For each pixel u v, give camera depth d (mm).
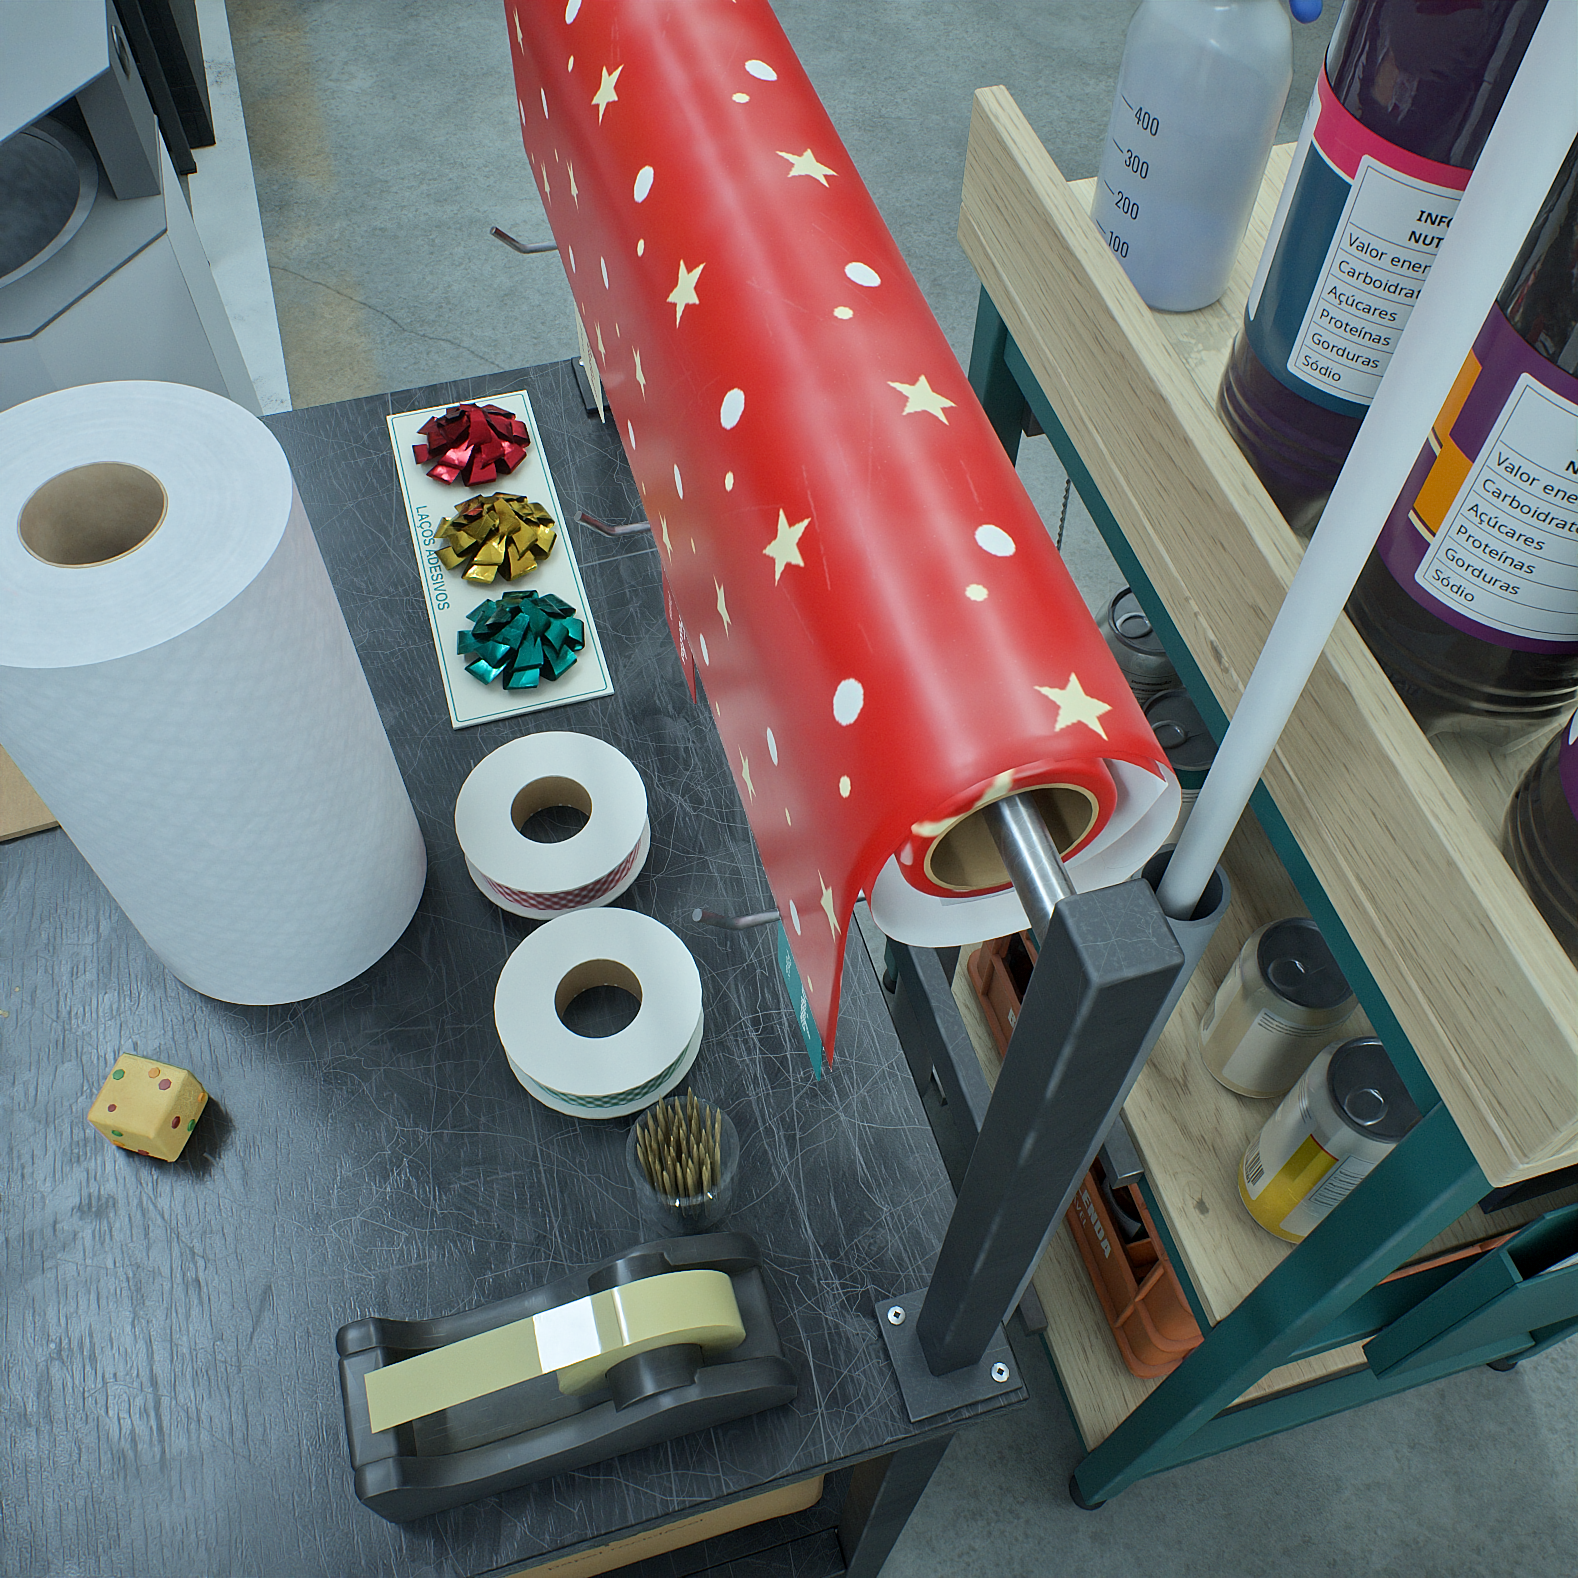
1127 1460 1046
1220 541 585
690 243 429
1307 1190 778
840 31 2397
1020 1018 330
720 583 421
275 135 2223
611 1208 588
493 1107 611
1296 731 563
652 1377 501
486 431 793
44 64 880
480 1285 571
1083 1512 1215
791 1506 1003
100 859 548
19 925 653
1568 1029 451
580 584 762
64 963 644
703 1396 505
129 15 1972
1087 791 332
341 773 555
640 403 494
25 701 457
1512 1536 1210
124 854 534
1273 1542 1205
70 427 497
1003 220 718
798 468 376
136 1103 578
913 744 330
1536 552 478
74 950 647
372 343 1975
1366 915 545
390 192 2152
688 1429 534
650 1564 1011
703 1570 1010
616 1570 1009
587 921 630
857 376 383
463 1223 584
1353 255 527
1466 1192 563
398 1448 490
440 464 804
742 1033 630
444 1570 518
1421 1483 1231
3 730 482
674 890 668
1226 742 550
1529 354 439
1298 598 478
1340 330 550
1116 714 334
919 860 335
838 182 437
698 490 425
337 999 636
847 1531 951
